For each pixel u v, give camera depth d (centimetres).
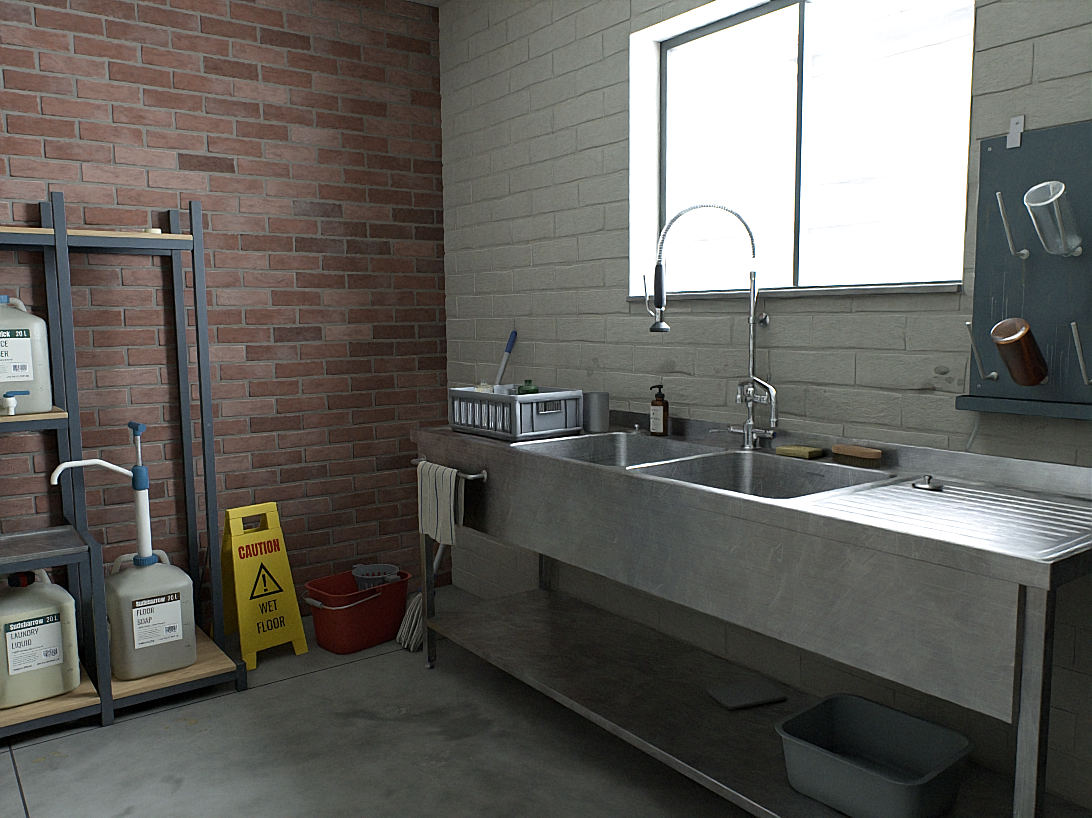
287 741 270.0
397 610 352.8
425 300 404.5
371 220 385.4
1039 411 190.9
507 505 268.0
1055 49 189.9
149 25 326.4
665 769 251.1
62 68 310.6
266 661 333.2
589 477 233.3
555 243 339.0
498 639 299.2
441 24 394.7
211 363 350.1
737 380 270.4
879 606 165.8
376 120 382.5
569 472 240.3
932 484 200.9
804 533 178.0
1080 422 191.5
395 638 354.5
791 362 252.9
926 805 185.0
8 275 306.3
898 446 225.6
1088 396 188.5
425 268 403.1
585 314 328.0
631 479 219.7
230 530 327.6
